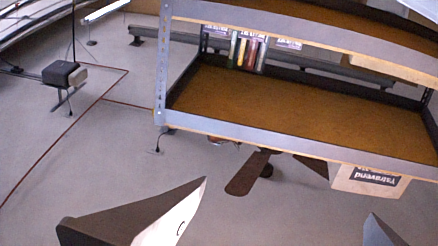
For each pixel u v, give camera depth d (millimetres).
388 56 949
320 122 1411
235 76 1674
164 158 2480
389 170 1177
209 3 986
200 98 1454
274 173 2486
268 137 1210
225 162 2527
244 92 1547
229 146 2695
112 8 4286
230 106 1429
